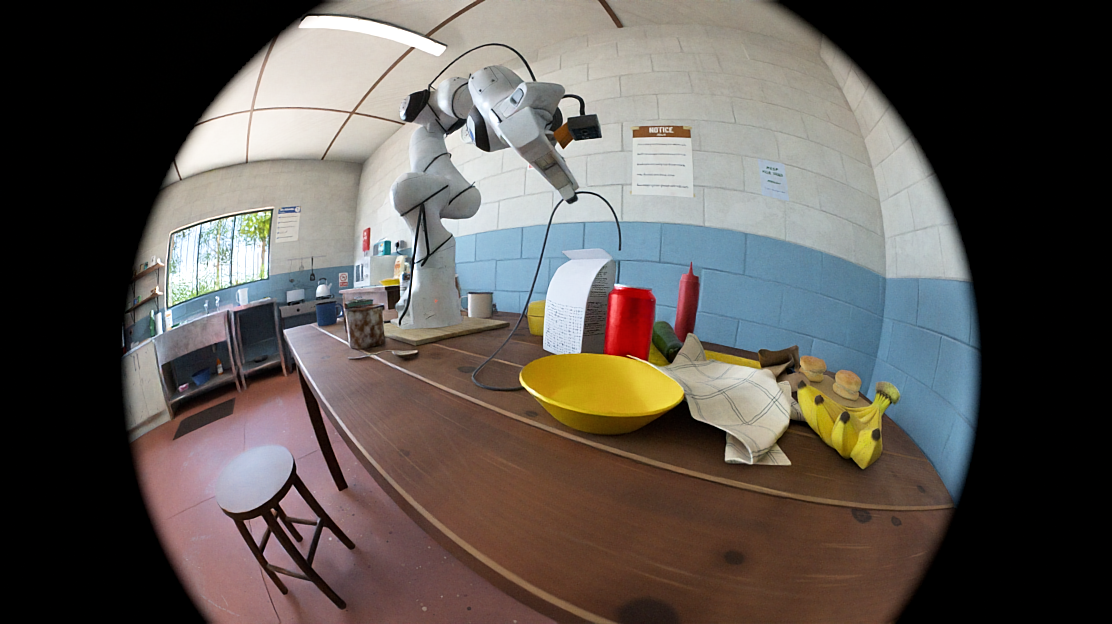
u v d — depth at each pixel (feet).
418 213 1.605
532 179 4.337
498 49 3.057
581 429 0.720
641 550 0.361
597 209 3.919
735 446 0.590
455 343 1.627
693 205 3.133
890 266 1.332
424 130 1.600
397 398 0.849
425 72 3.439
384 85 3.409
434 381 1.016
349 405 0.755
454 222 5.624
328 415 0.770
